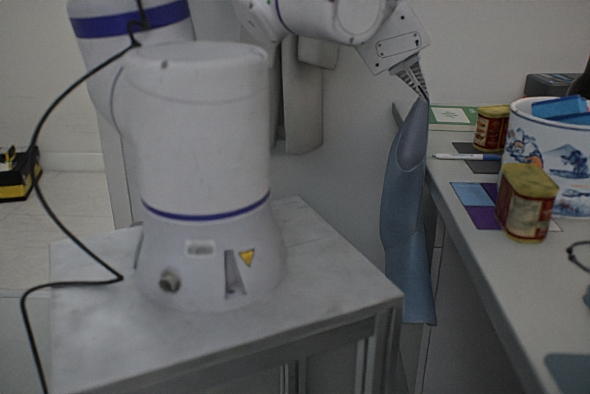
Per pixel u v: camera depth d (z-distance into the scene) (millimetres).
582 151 731
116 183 1608
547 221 693
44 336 1643
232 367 549
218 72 498
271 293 619
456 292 1113
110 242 730
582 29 1374
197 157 527
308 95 1370
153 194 562
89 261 684
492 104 1416
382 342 636
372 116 1498
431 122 1188
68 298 608
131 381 498
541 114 758
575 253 685
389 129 1512
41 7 2587
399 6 833
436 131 1183
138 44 614
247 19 773
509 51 1406
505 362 1189
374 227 1652
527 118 766
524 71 1427
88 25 626
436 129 1190
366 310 601
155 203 565
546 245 704
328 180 1589
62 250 709
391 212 1035
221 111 514
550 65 1417
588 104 854
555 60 1411
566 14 1360
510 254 681
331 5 611
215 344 536
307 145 1441
